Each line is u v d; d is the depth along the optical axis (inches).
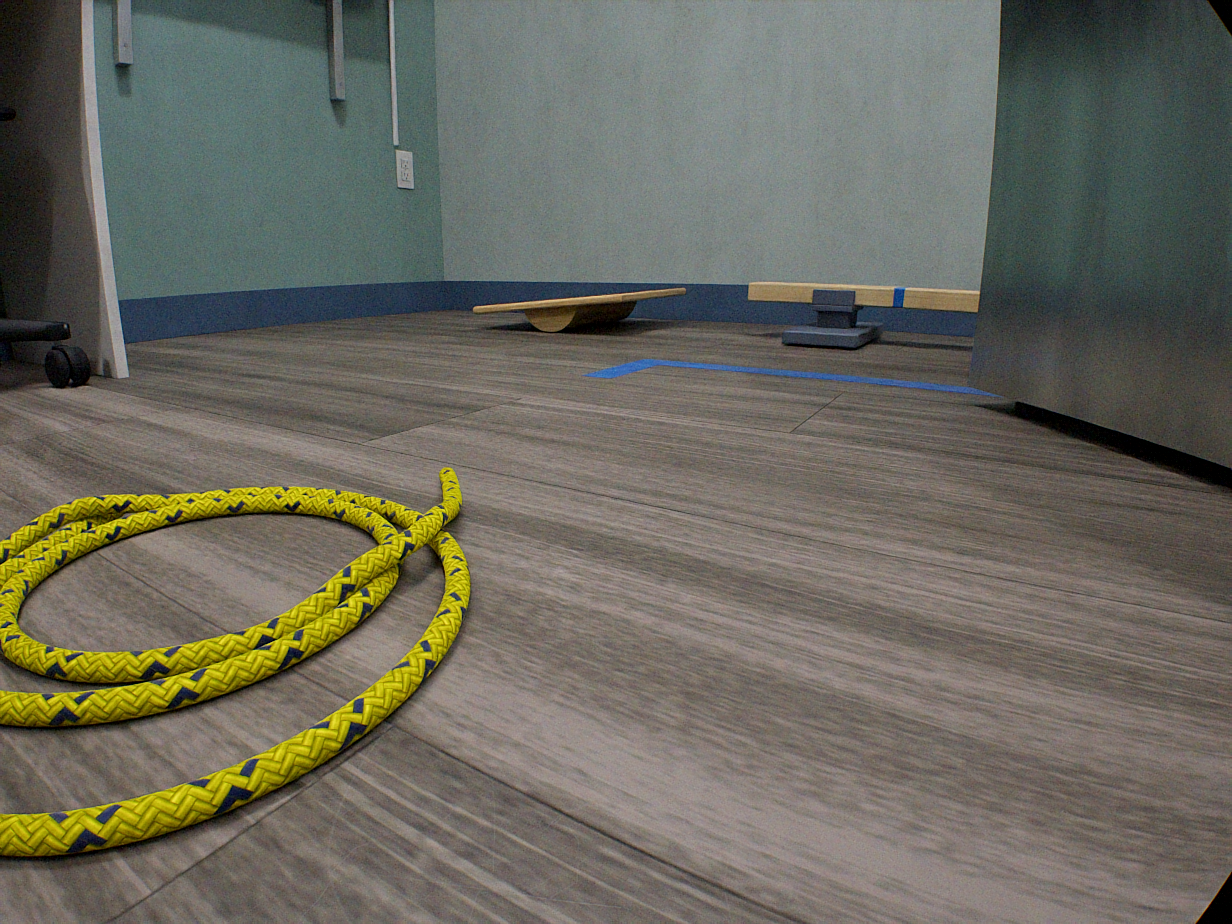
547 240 79.82
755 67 62.18
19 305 46.15
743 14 61.42
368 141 76.15
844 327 50.95
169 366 42.44
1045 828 6.85
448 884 6.52
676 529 15.61
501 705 9.40
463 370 39.12
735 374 37.23
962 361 42.68
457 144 83.71
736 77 63.40
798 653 10.60
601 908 6.26
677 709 9.29
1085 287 22.41
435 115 84.11
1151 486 18.17
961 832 6.94
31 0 36.10
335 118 71.85
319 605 11.10
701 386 33.67
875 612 11.80
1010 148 25.46
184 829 7.01
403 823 7.30
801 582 12.98
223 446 22.98
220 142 61.43
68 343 41.60
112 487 18.64
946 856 6.64
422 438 23.88
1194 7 15.76
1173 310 18.89
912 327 60.26
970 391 32.35
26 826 6.24
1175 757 7.63
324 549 14.59
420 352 47.22
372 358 44.37
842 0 56.41
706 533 15.37
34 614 11.48
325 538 15.18
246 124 63.30
